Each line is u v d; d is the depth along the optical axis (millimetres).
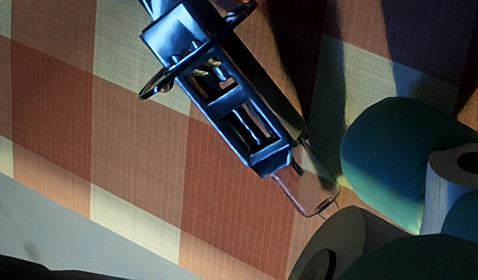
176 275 199
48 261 223
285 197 171
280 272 180
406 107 137
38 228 220
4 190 221
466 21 136
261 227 177
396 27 143
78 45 183
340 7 147
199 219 185
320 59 153
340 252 73
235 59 147
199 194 182
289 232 174
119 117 185
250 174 173
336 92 154
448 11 136
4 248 232
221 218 182
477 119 142
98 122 189
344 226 74
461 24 136
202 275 192
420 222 132
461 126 133
